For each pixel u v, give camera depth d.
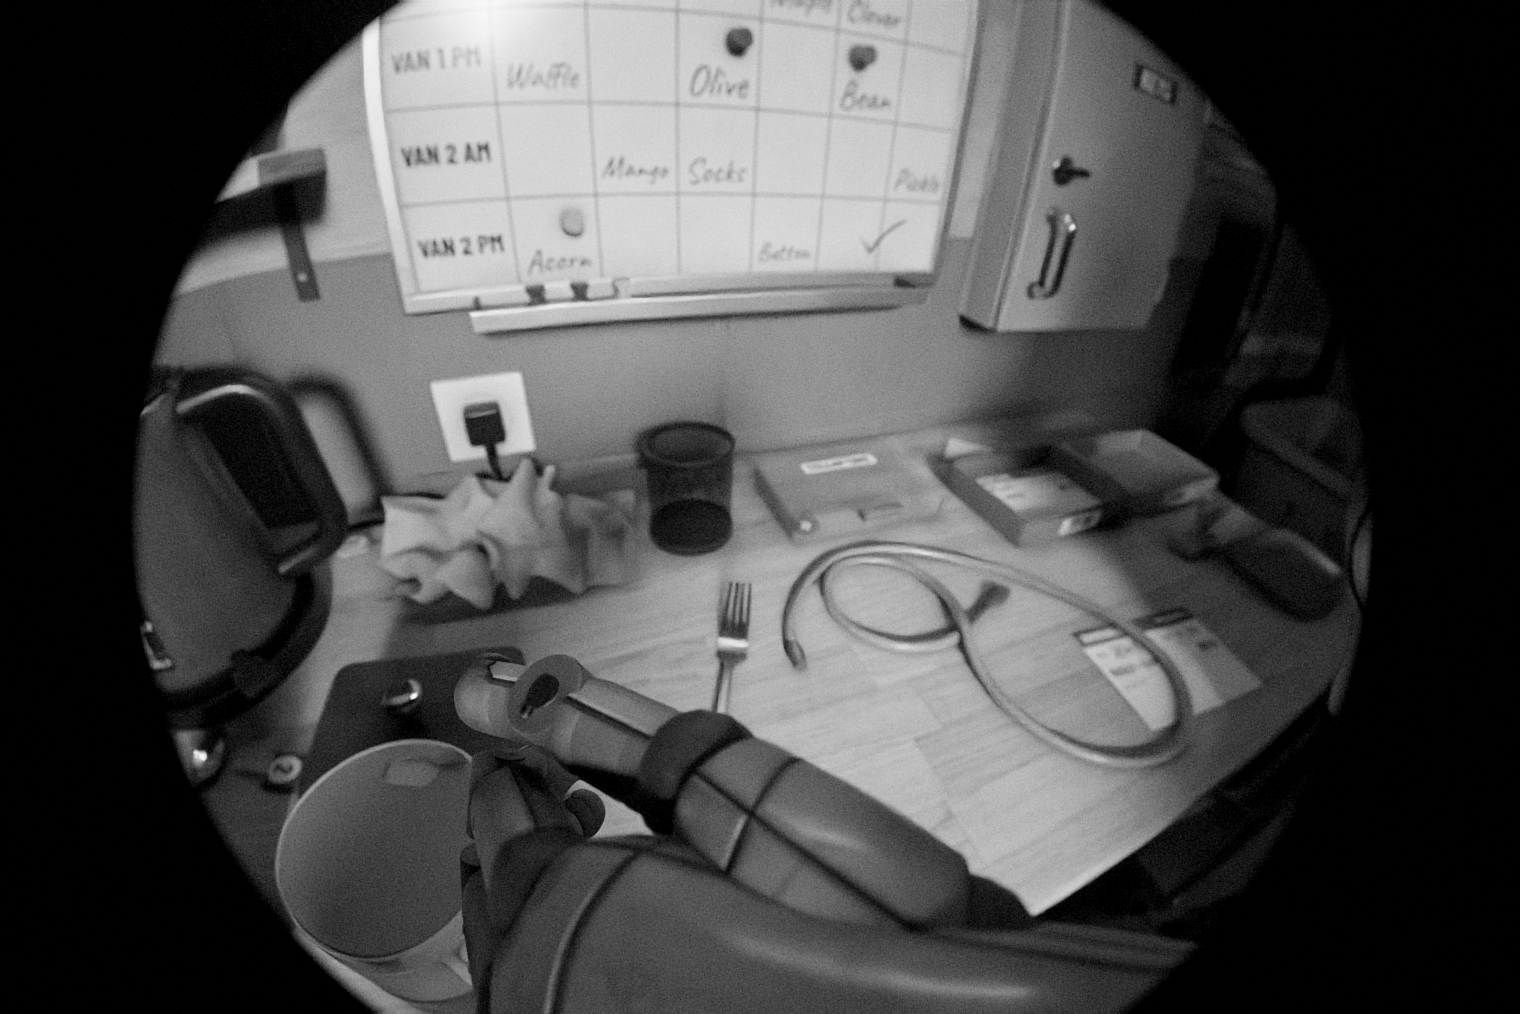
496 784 0.097
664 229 0.475
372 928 0.142
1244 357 0.704
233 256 0.365
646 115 0.418
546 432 0.559
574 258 0.462
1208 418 1.020
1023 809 0.312
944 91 0.484
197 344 0.386
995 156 0.544
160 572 0.271
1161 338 0.826
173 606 0.281
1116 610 0.459
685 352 0.564
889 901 0.055
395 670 0.295
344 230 0.394
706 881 0.061
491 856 0.077
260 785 0.288
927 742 0.350
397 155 0.369
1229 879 0.988
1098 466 0.611
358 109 0.349
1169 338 0.834
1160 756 0.330
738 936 0.054
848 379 0.656
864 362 0.650
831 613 0.436
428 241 0.412
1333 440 0.845
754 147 0.461
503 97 0.374
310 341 0.428
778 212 0.502
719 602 0.448
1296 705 0.368
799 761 0.078
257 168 0.242
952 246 0.602
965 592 0.472
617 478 0.598
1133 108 0.488
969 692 0.384
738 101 0.434
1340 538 0.590
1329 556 0.613
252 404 0.308
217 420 0.427
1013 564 0.506
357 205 0.388
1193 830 0.965
